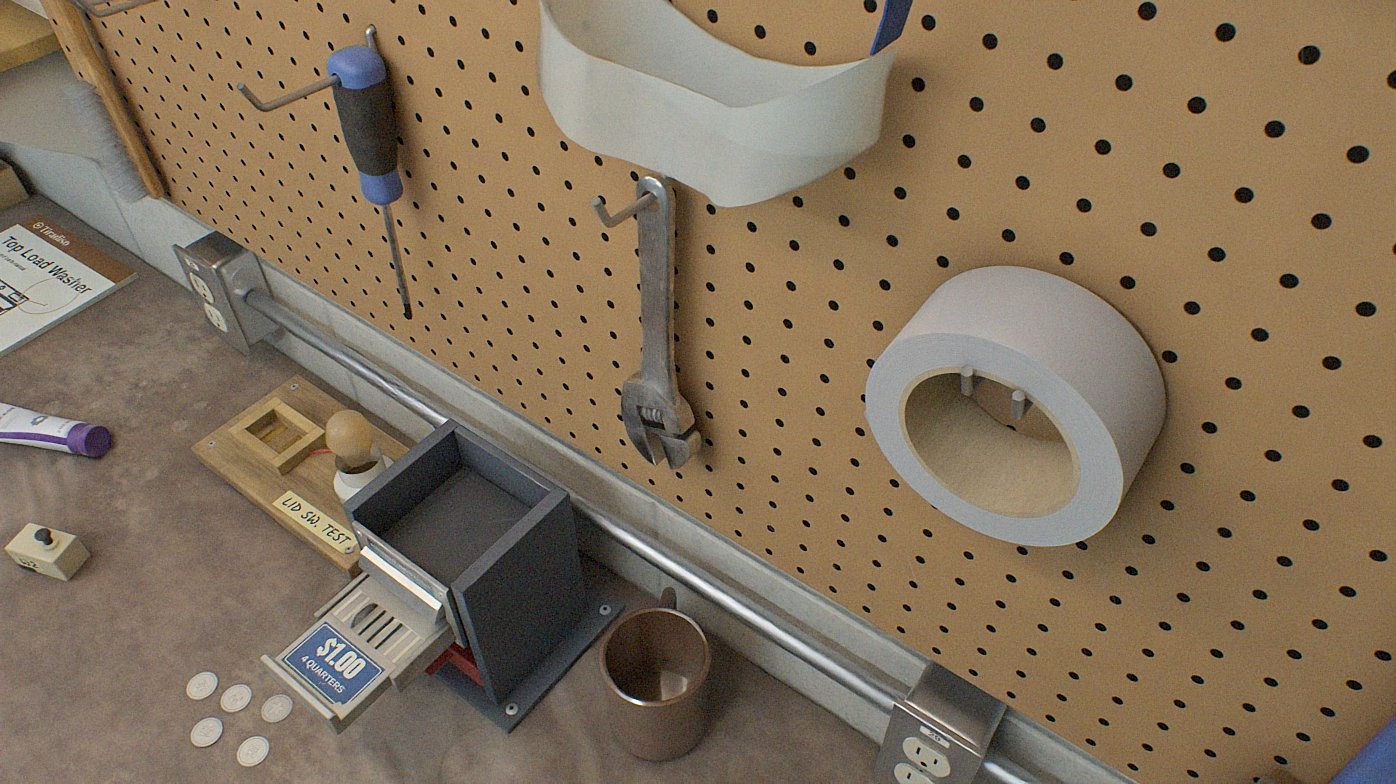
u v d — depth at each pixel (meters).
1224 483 0.411
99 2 0.658
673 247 0.520
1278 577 0.422
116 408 1.028
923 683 0.637
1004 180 0.391
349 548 0.880
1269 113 0.317
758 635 0.796
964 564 0.548
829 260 0.476
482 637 0.720
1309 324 0.349
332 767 0.760
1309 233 0.331
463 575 0.681
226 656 0.827
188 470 0.969
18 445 0.992
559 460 0.830
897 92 0.398
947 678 0.639
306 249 0.840
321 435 0.959
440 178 0.644
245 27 0.684
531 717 0.790
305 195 0.780
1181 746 0.526
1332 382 0.357
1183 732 0.518
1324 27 0.294
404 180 0.674
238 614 0.855
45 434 0.968
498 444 0.841
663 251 0.519
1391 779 0.407
